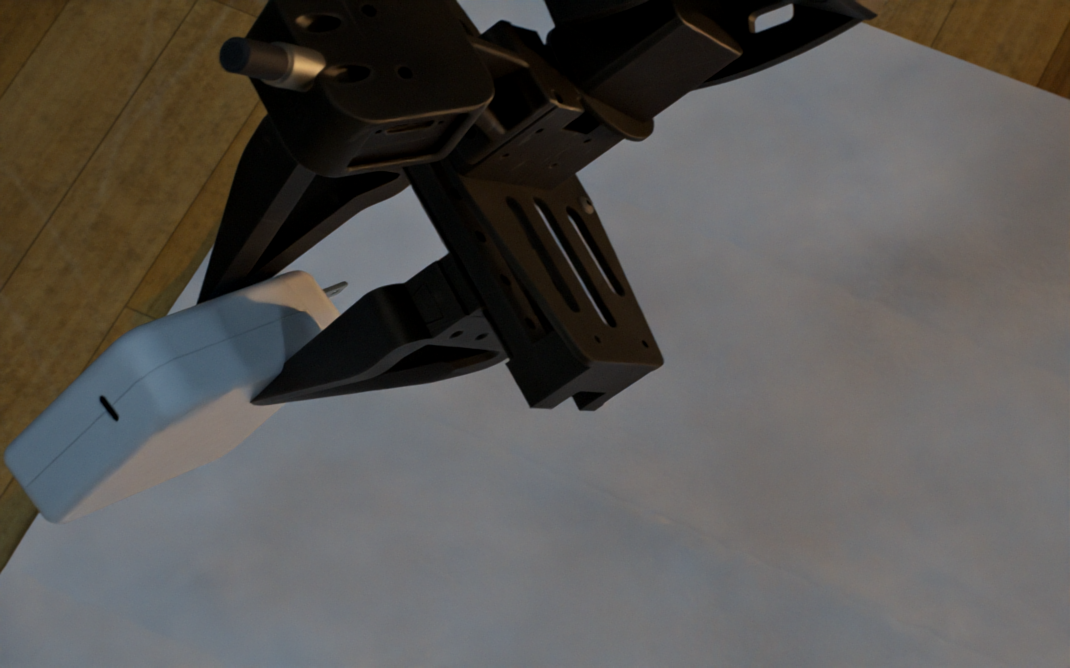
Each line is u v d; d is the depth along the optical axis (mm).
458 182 709
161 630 898
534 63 699
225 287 789
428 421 932
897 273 963
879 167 981
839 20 716
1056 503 928
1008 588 914
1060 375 948
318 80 637
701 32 705
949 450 935
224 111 983
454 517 919
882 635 905
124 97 984
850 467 931
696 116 987
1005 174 981
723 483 927
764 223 969
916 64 999
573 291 718
